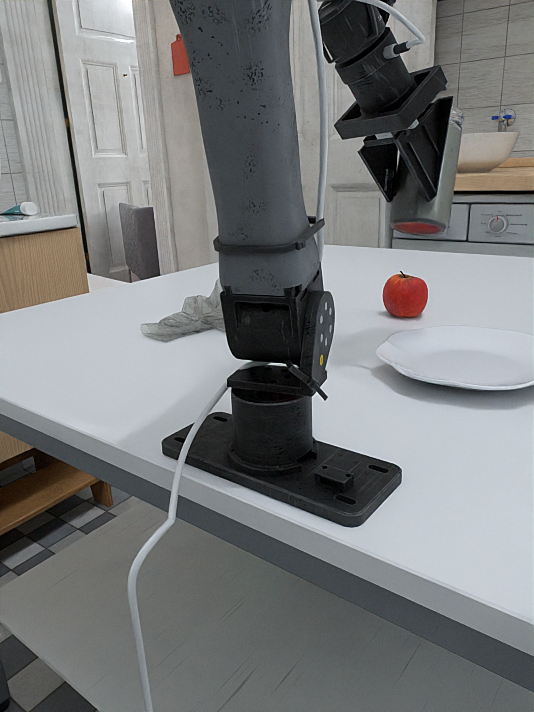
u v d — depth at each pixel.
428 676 0.822
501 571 0.320
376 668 0.838
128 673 0.848
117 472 0.514
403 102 0.553
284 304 0.386
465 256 1.297
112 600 0.992
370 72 0.533
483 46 1.896
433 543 0.346
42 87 1.716
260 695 0.804
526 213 1.397
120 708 0.793
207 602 0.978
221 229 0.366
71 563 1.090
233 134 0.327
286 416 0.397
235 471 0.416
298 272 0.366
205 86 0.318
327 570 0.381
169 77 2.740
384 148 0.624
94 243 3.813
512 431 0.479
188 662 0.862
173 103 2.773
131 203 4.014
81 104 3.562
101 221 3.829
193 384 0.611
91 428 0.518
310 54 2.078
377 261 1.282
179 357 0.699
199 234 2.924
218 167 0.342
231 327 0.399
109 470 0.522
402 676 0.824
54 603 0.991
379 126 0.558
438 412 0.520
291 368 0.388
